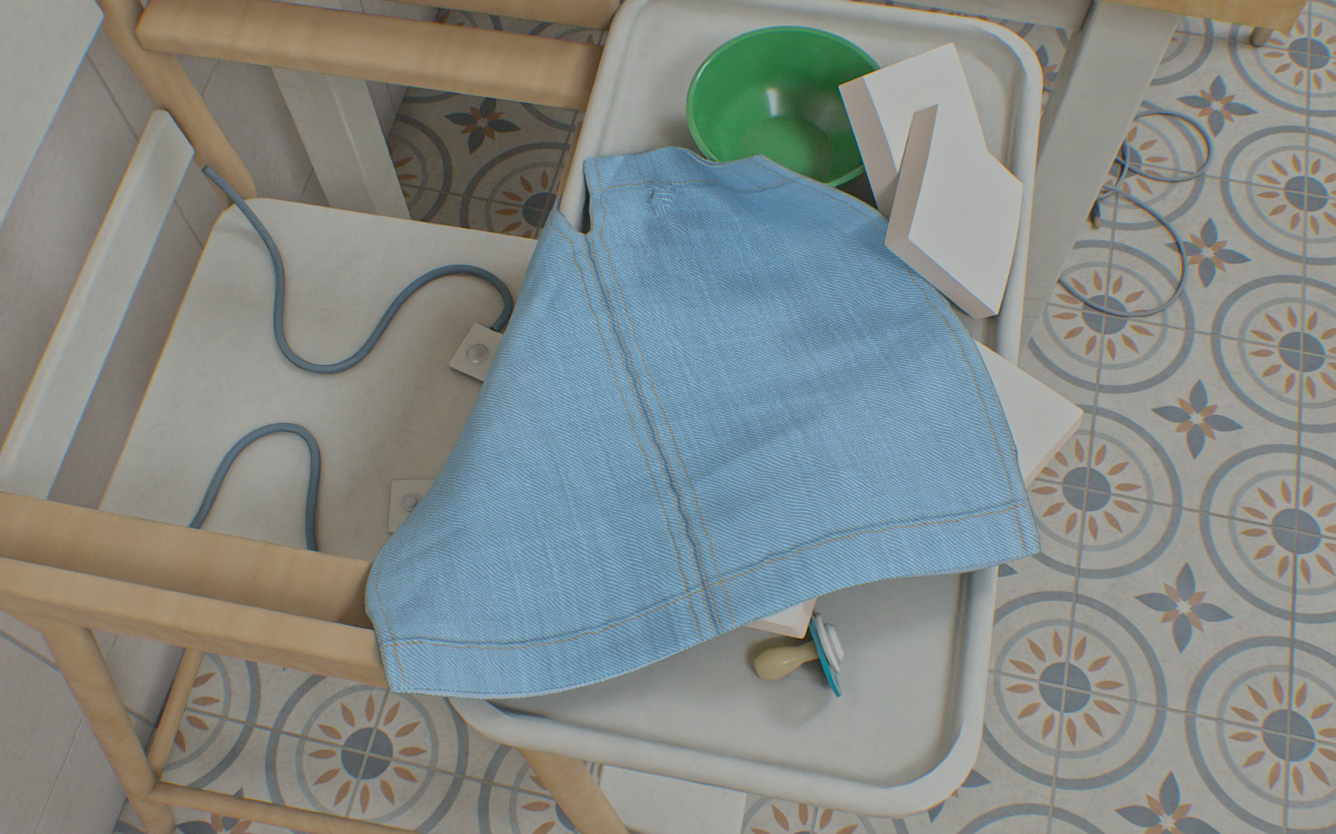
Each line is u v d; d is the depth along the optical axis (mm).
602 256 655
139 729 1307
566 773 783
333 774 1314
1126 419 1458
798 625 554
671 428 621
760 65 693
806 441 592
